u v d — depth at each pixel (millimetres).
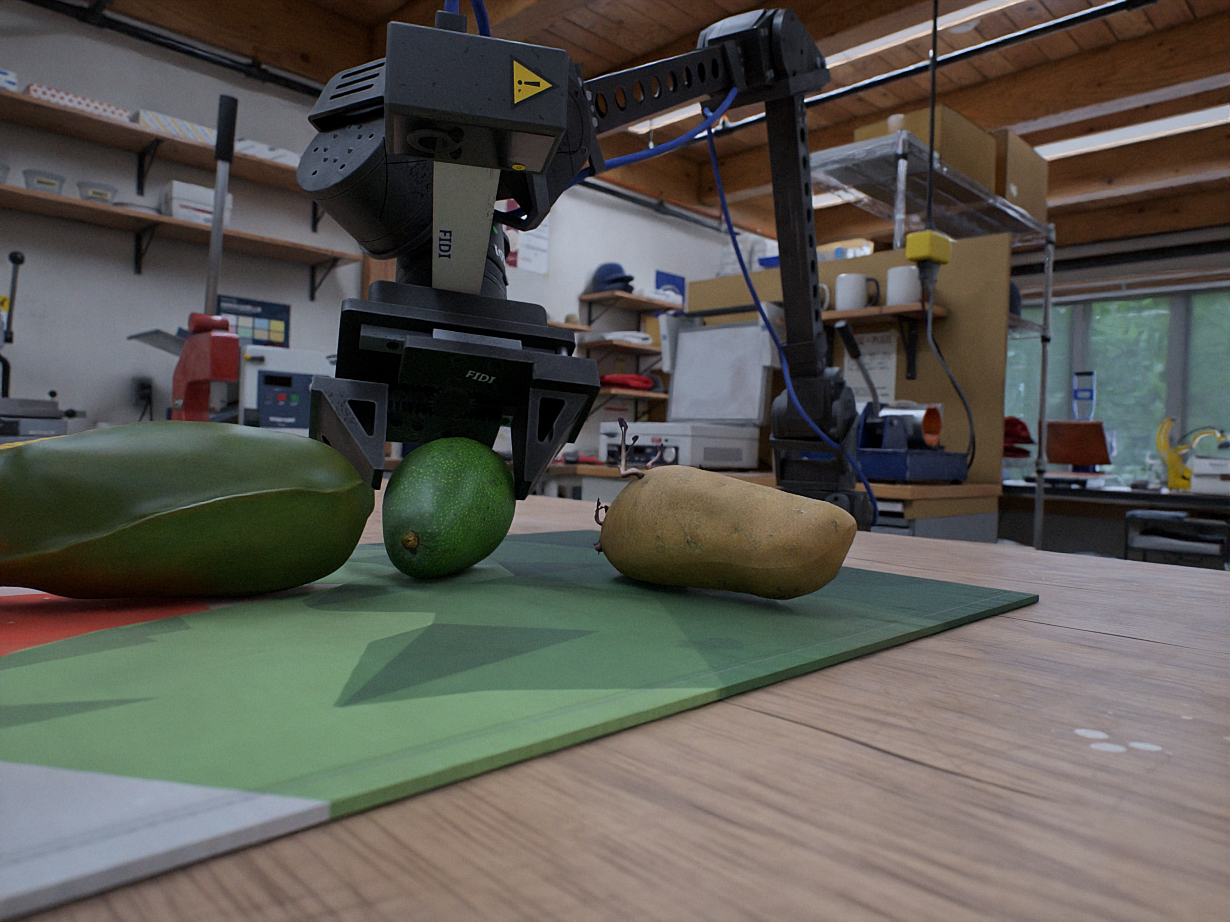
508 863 121
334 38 3478
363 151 364
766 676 217
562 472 3693
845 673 233
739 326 2380
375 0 3378
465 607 290
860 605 320
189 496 261
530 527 600
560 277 4434
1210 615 343
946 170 2401
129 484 255
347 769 145
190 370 1480
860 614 302
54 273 2835
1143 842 135
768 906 112
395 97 290
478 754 154
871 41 3084
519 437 378
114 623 248
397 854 123
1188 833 139
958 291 2020
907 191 2584
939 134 2443
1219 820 145
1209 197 5344
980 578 425
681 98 622
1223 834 139
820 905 113
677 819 138
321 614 270
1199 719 202
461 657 223
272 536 273
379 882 115
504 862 122
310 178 376
